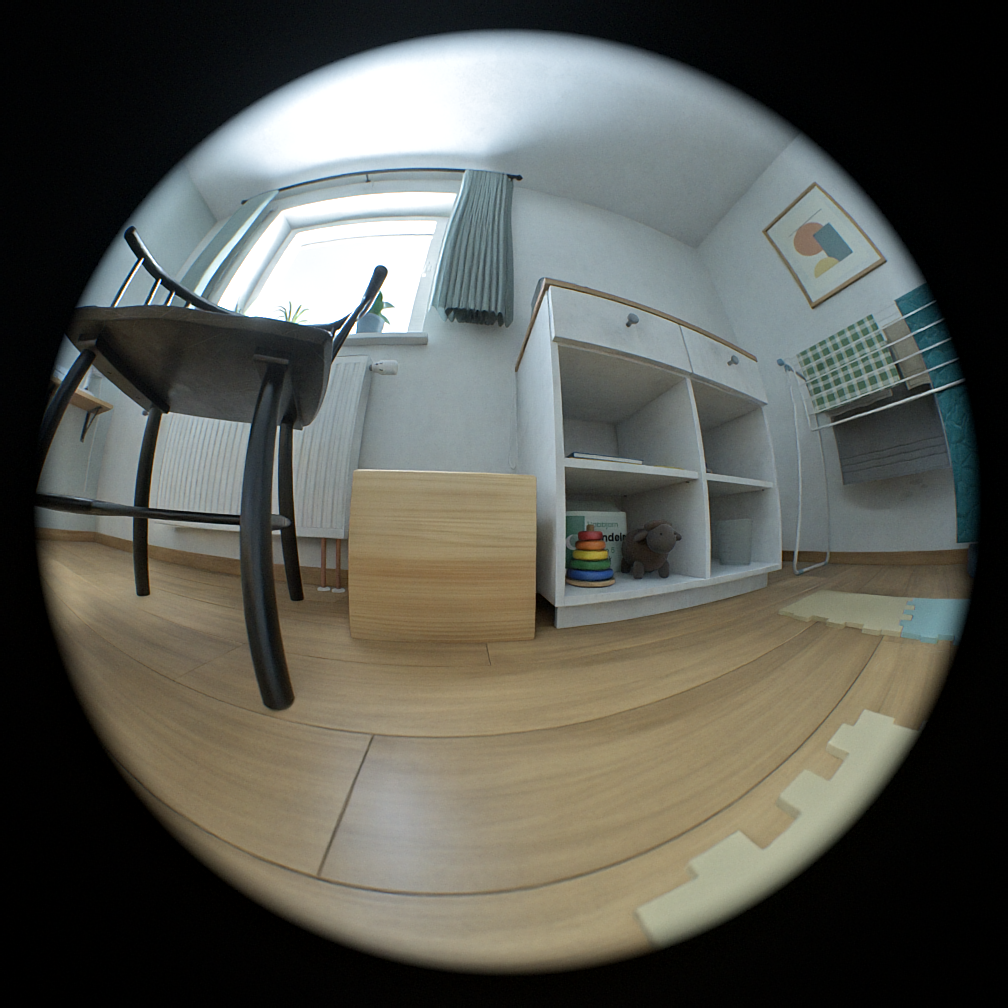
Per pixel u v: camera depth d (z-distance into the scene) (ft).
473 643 1.331
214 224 2.239
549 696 0.839
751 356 2.029
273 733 0.450
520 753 0.555
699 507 1.763
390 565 1.311
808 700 0.458
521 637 1.383
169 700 0.341
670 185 2.869
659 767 0.440
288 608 1.492
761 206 2.163
